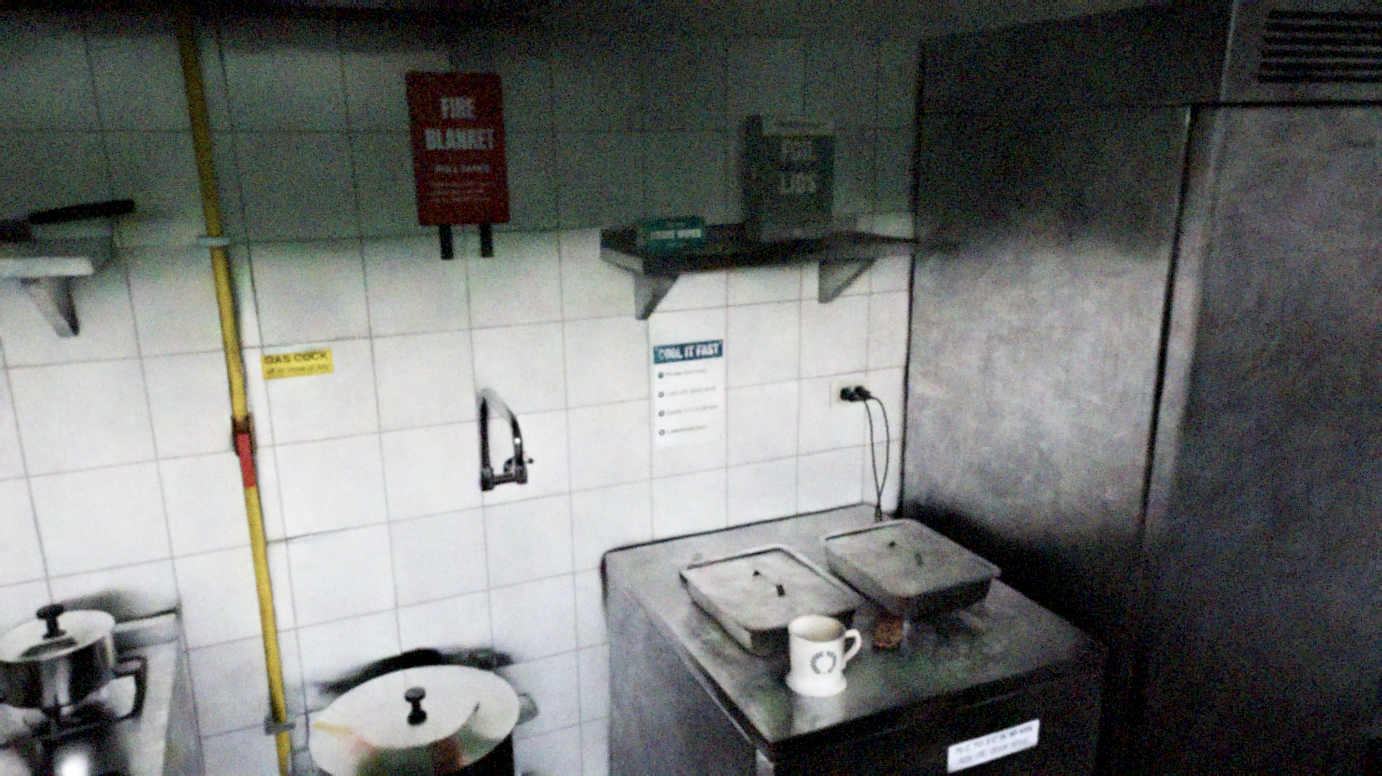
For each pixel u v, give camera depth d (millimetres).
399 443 2049
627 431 2262
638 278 2152
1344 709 2199
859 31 2273
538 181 2043
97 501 1843
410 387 2032
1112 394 1902
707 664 1778
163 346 1828
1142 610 1899
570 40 2005
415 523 2104
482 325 2064
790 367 2407
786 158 2131
